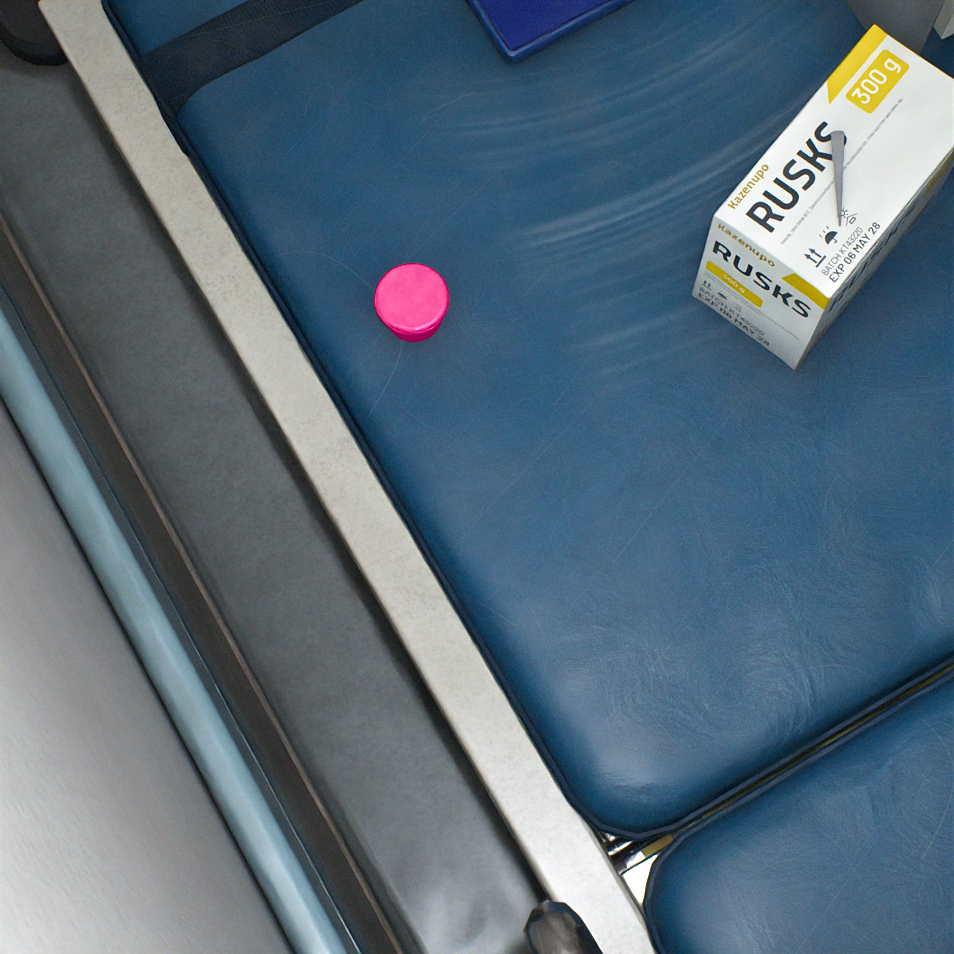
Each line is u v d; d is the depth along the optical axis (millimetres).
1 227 1720
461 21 1029
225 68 1024
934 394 956
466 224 993
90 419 1432
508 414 960
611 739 909
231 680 1361
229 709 854
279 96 1019
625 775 904
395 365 972
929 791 896
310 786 1569
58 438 827
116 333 1816
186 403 1792
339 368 977
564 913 642
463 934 1636
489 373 967
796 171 876
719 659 920
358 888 1485
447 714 995
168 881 551
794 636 921
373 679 1706
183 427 1784
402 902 1645
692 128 1005
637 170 999
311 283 990
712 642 922
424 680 1017
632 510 943
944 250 979
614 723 911
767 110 1007
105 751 570
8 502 672
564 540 939
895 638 920
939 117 882
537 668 922
